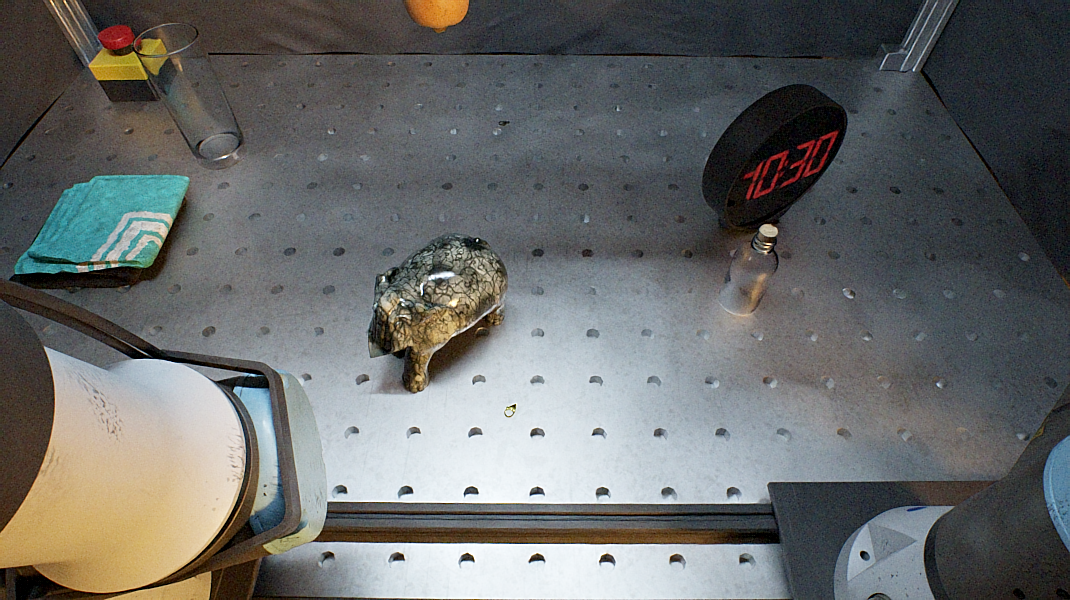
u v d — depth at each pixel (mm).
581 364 543
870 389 528
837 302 587
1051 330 568
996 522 285
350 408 514
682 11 809
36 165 708
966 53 753
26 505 144
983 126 724
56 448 149
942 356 549
